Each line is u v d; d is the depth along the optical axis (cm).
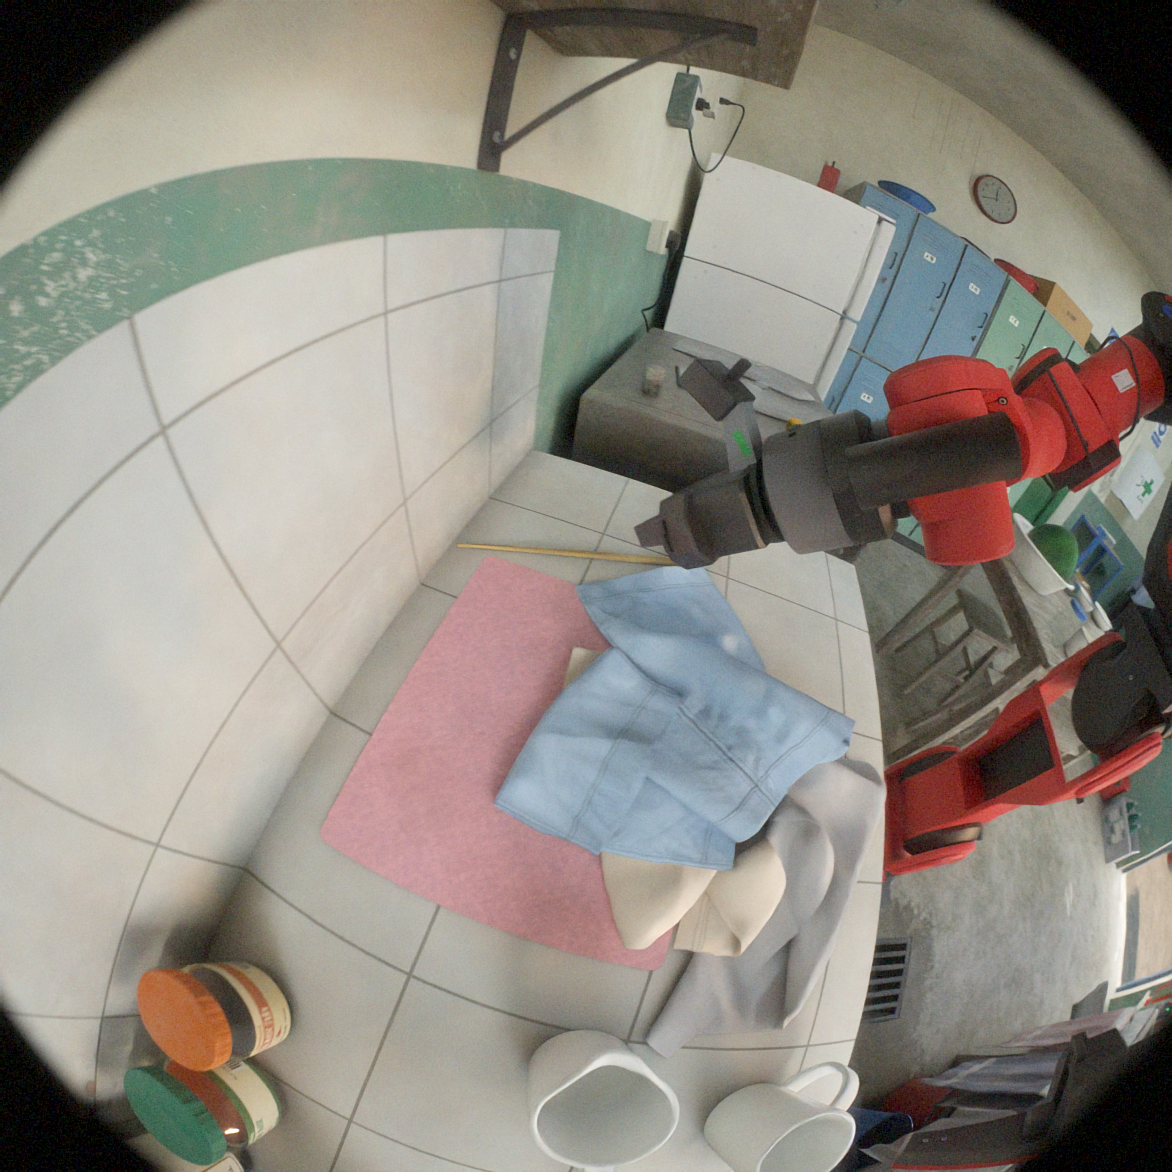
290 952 15.9
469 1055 14.5
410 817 24.6
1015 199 61.2
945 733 96.5
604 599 39.9
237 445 13.6
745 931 21.3
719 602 42.5
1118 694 18.4
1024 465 17.3
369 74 6.3
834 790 29.5
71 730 6.7
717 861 24.4
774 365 112.0
